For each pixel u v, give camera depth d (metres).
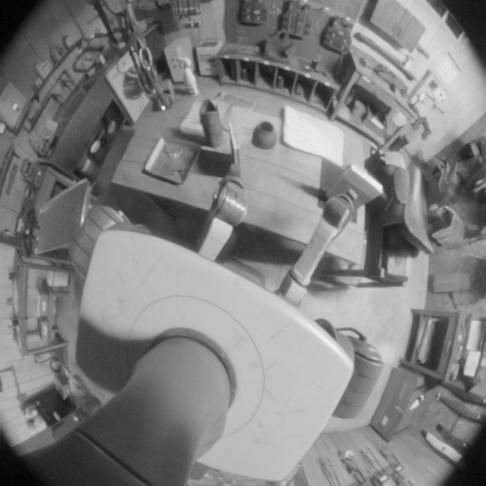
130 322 0.116
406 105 0.869
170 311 0.118
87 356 0.108
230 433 0.100
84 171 1.375
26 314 0.768
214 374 0.087
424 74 0.538
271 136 0.724
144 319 0.117
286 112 0.789
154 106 0.864
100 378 0.105
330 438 1.067
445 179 0.876
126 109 1.540
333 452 0.848
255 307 0.118
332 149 0.780
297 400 0.105
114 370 0.108
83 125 1.013
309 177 0.763
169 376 0.061
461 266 0.764
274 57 1.303
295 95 1.739
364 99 1.507
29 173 0.668
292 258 1.503
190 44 1.463
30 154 0.642
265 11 0.918
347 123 1.772
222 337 0.115
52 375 1.034
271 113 0.829
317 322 0.226
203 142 0.799
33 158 0.704
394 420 0.785
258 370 0.110
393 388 1.076
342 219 0.394
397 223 0.597
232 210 0.362
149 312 0.117
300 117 0.800
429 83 0.548
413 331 1.315
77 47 0.550
